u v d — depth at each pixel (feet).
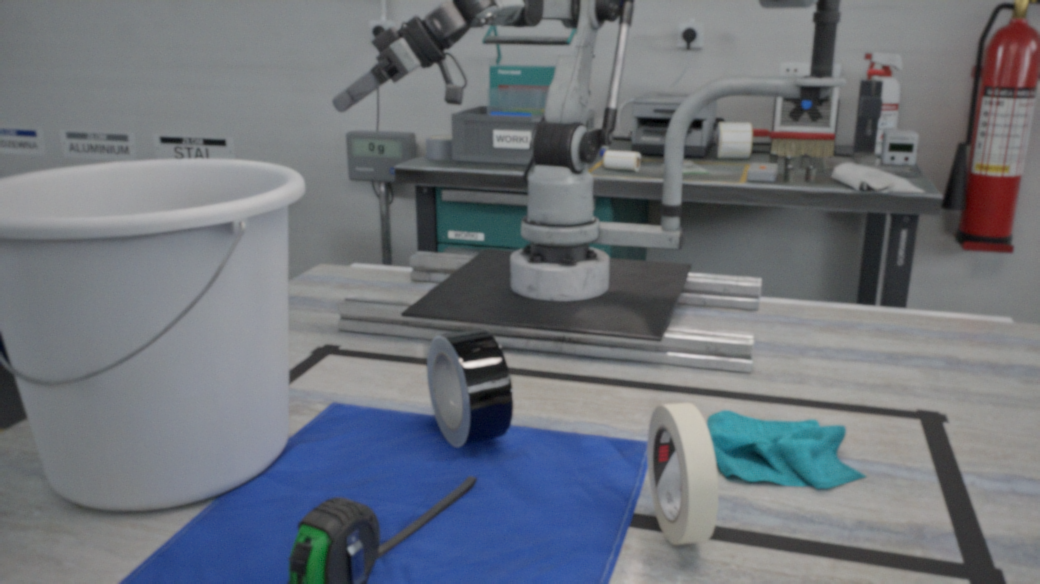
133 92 10.025
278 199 2.504
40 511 2.598
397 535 2.460
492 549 2.420
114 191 2.999
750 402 3.351
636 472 2.830
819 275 8.518
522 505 2.635
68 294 2.292
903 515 2.599
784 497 2.693
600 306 3.953
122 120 10.175
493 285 4.250
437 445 3.000
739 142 7.107
